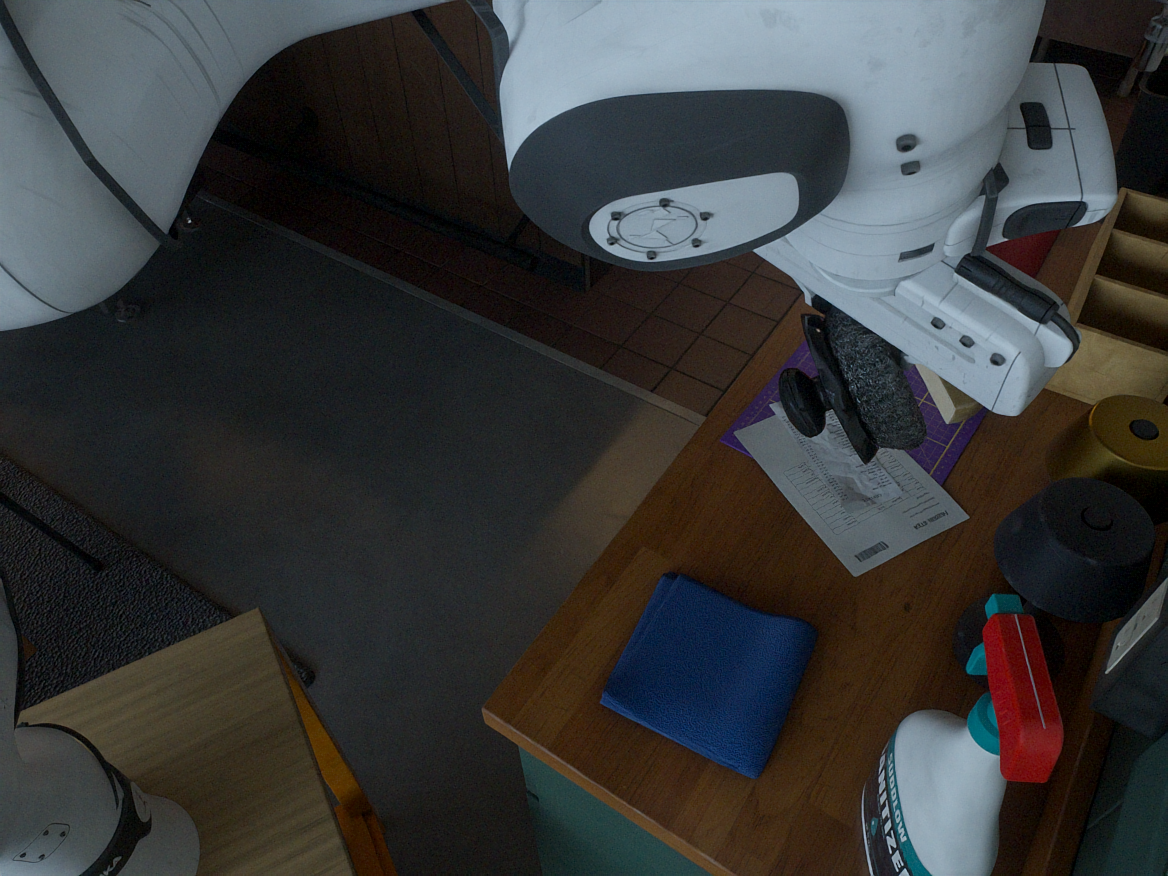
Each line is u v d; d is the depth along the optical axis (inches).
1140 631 21.88
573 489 81.64
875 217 12.89
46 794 24.91
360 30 92.14
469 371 92.05
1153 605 21.86
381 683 69.40
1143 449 27.15
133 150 11.73
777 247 18.43
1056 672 30.03
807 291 20.20
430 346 94.66
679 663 31.09
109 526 79.86
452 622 72.81
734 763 28.67
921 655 31.57
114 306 92.85
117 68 11.33
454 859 60.79
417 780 64.38
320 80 101.05
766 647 30.99
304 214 111.01
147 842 30.88
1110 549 24.80
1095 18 119.77
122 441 86.56
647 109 10.26
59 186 10.98
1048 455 29.64
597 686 31.03
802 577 33.78
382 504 80.91
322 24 13.76
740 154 10.42
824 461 37.31
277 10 13.20
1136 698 22.25
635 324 96.37
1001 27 9.71
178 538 78.85
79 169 11.10
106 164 11.39
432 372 92.06
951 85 10.24
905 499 35.95
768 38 9.74
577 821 34.83
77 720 37.35
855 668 31.29
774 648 30.80
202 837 34.15
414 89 93.31
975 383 16.85
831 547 34.62
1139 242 41.19
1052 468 29.20
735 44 9.84
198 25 12.34
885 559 34.20
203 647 39.48
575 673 31.37
